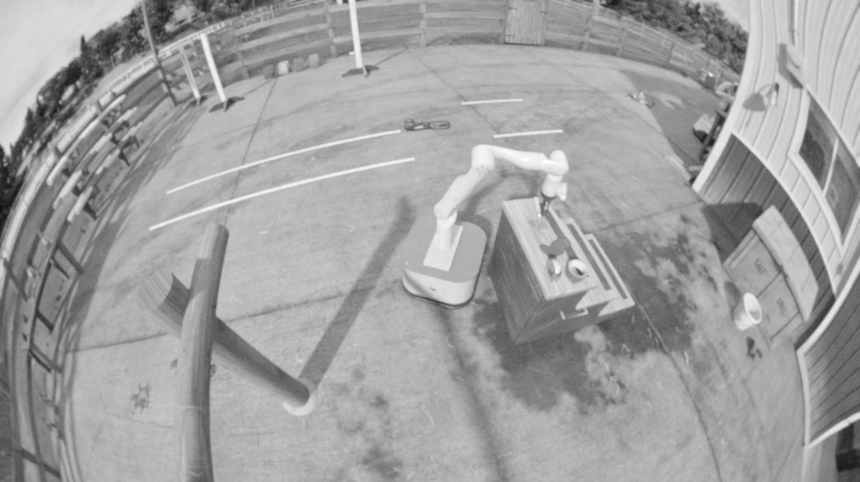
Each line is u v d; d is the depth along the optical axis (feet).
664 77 21.619
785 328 3.679
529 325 4.619
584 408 4.481
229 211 8.003
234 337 2.804
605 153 9.822
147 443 3.688
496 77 14.937
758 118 4.684
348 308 5.930
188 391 1.636
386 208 7.803
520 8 18.730
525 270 4.483
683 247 6.809
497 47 20.536
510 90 13.571
